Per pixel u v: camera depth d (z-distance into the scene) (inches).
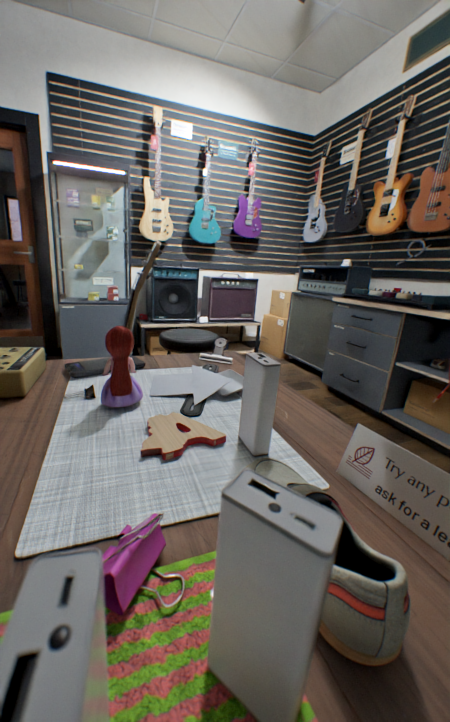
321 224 116.72
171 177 111.84
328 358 91.72
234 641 5.05
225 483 10.83
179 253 121.15
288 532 3.95
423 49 83.09
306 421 15.88
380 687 5.72
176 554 8.15
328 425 15.58
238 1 82.47
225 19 88.62
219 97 110.37
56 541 8.25
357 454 11.38
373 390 76.77
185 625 6.39
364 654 5.88
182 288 109.54
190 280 109.70
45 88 93.51
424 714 5.39
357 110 104.35
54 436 13.17
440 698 5.61
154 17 89.03
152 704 5.22
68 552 3.51
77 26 91.96
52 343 114.01
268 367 11.36
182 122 107.83
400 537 9.08
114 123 101.34
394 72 91.87
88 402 16.54
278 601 4.27
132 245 113.92
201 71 106.17
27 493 10.01
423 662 6.12
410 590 7.53
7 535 8.45
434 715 5.38
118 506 9.55
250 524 4.34
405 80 88.72
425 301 64.99
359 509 10.06
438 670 6.01
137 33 95.72
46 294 108.71
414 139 86.14
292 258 138.30
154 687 5.43
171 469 11.42
